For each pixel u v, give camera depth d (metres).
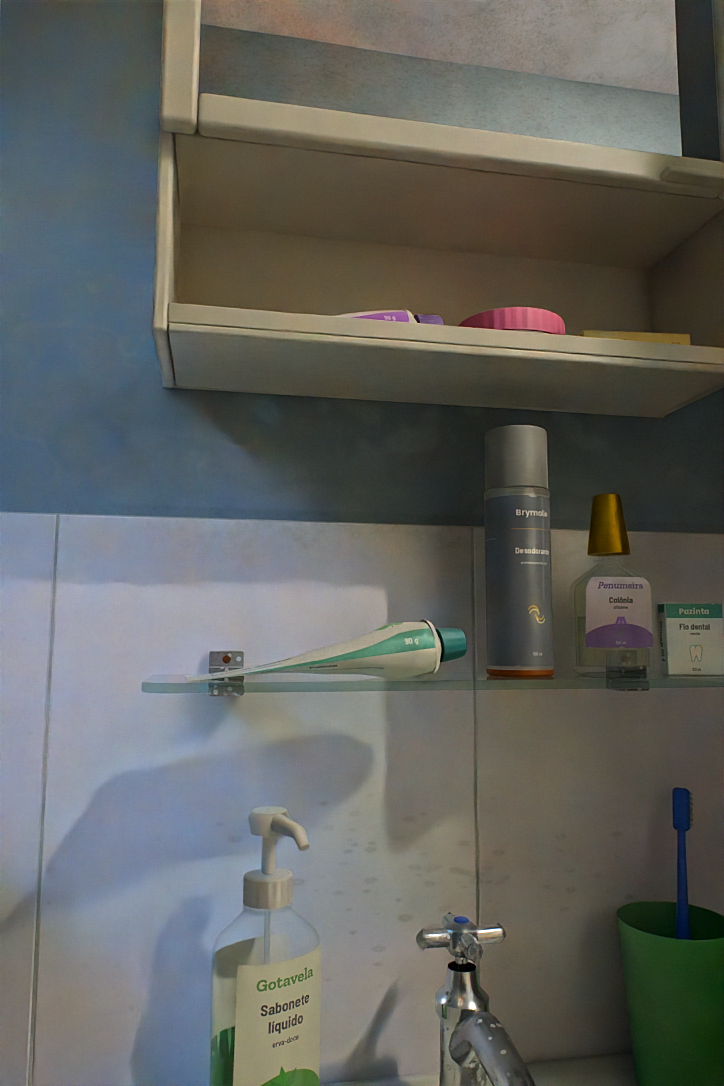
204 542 0.554
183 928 0.522
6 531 0.530
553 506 0.617
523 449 0.524
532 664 0.506
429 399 0.593
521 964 0.563
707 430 0.653
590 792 0.588
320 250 0.597
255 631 0.554
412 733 0.567
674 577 0.622
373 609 0.572
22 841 0.510
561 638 0.598
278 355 0.500
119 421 0.560
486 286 0.621
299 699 0.555
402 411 0.602
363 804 0.555
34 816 0.513
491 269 0.623
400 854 0.556
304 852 0.543
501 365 0.517
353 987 0.539
